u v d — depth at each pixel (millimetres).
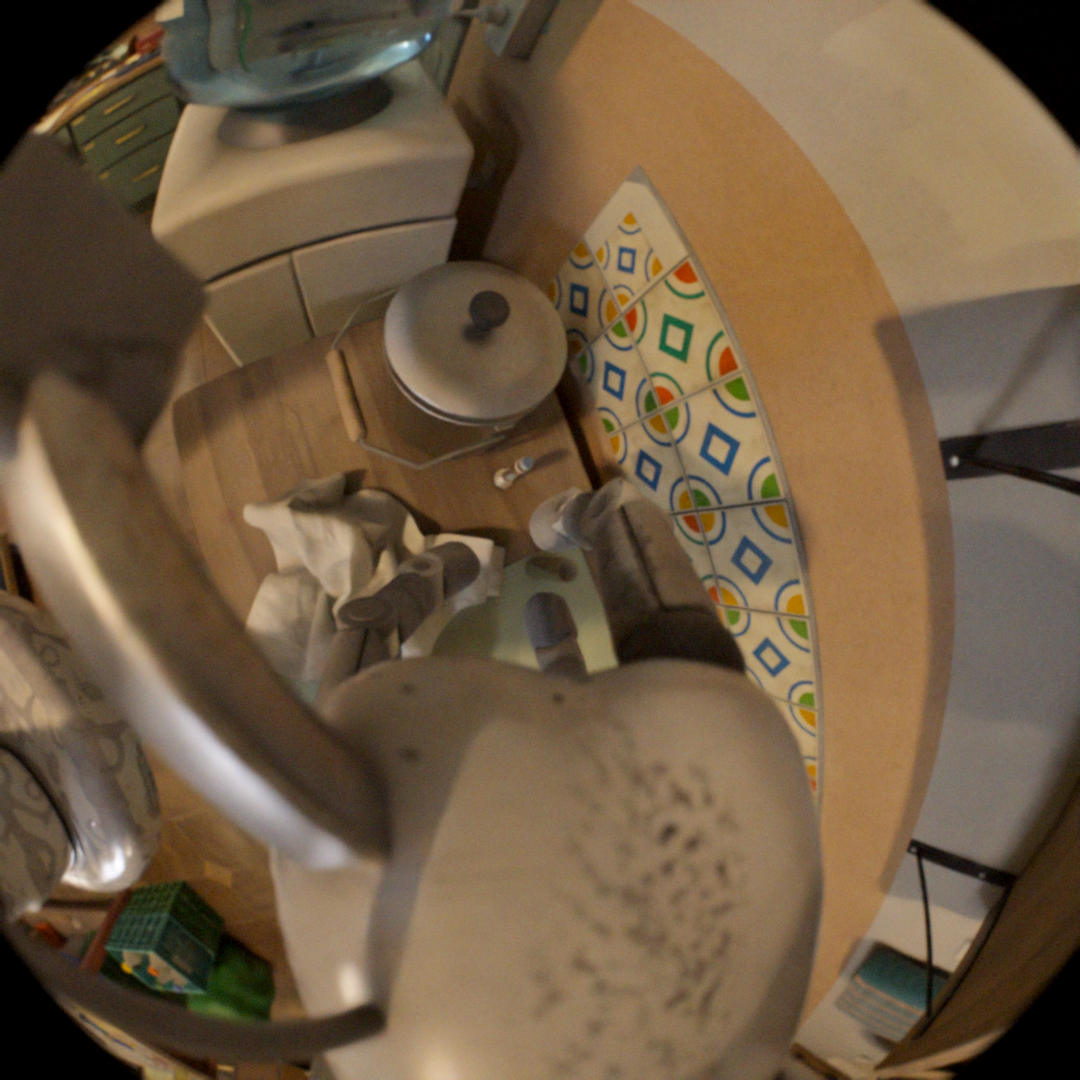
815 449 227
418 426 297
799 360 209
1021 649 109
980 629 139
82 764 121
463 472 383
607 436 453
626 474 435
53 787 93
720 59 98
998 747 120
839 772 281
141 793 168
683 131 168
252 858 841
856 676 247
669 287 265
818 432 220
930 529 164
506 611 398
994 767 121
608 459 472
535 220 372
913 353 136
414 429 309
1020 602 109
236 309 296
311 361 322
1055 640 84
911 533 178
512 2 113
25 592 506
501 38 165
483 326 223
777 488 262
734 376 256
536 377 258
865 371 170
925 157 57
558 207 328
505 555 399
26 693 97
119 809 136
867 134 75
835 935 291
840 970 270
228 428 291
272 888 850
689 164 186
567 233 341
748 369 245
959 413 124
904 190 83
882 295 135
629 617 57
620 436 416
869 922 230
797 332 200
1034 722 93
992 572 127
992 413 104
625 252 282
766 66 82
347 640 87
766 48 69
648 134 191
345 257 319
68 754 114
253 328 346
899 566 193
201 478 281
